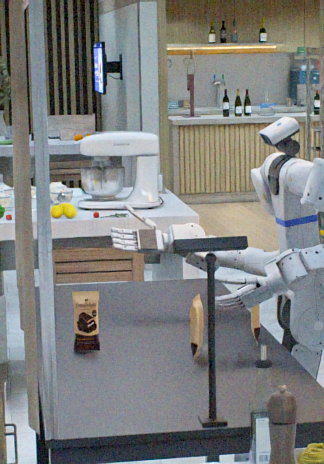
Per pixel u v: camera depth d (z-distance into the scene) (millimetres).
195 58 14131
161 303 3874
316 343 3369
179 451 2603
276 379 2969
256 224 10725
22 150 2527
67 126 9741
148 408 2751
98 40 11737
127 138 5349
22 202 2557
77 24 11680
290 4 14209
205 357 3192
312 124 12219
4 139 9755
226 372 3041
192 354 3156
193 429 2594
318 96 14136
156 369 3082
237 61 14214
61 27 11594
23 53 2454
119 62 9660
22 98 2497
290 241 3362
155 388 2911
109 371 3072
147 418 2677
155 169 5388
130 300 3930
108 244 5693
